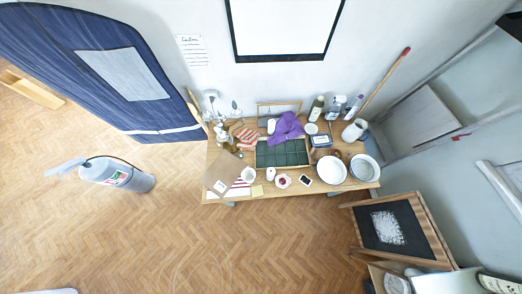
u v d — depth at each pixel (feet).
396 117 3.822
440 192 3.529
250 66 2.891
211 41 2.437
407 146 4.239
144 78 2.440
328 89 3.613
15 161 5.920
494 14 2.470
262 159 3.631
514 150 2.465
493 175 2.619
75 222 5.064
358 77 3.373
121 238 4.905
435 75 3.098
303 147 3.809
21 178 5.642
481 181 2.859
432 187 3.687
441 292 2.684
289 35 2.437
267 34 2.394
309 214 5.399
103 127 6.723
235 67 2.881
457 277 2.786
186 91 3.277
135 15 2.059
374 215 4.169
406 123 3.601
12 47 1.899
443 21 2.493
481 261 2.931
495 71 2.604
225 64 2.808
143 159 6.119
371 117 4.884
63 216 5.132
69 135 6.495
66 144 6.305
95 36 1.875
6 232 4.880
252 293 4.407
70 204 5.302
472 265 3.064
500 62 2.545
